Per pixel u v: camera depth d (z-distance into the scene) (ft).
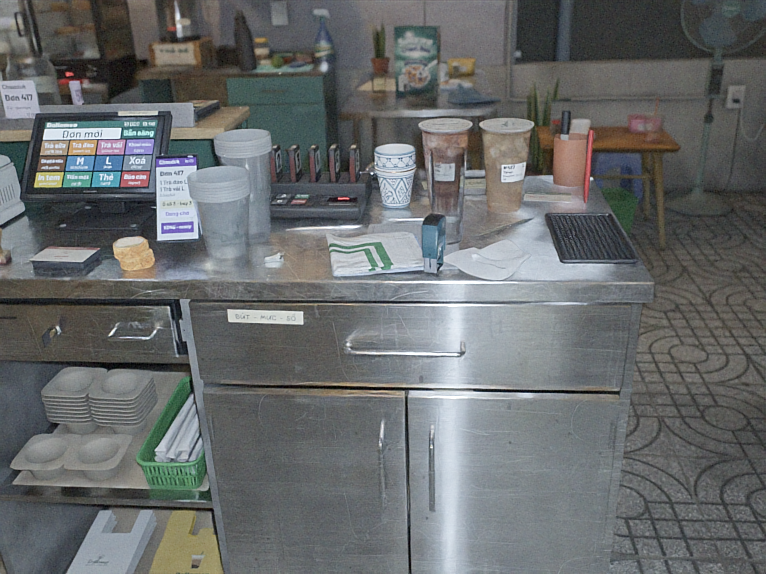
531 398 3.918
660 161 11.246
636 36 15.946
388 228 4.325
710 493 6.602
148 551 5.669
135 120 4.538
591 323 3.702
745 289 10.313
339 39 13.659
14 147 5.422
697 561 5.896
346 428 4.098
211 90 14.154
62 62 12.448
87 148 4.503
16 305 3.984
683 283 10.558
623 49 16.078
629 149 11.087
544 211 4.535
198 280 3.782
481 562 4.421
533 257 3.890
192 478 4.579
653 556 5.959
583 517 4.214
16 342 4.081
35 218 4.748
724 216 12.967
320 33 13.278
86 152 4.495
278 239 4.258
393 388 5.835
